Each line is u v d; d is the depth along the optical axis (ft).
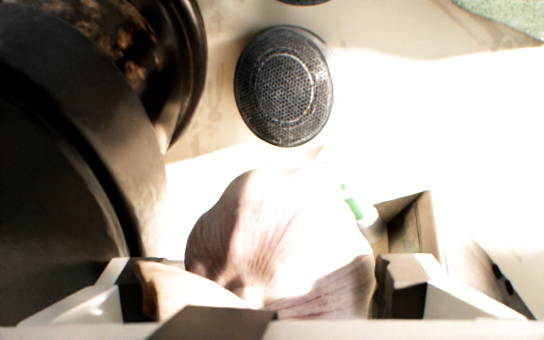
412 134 0.637
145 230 0.384
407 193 0.723
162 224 0.437
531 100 0.517
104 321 0.305
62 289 0.432
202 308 0.206
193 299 0.287
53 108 0.284
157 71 0.453
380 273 0.336
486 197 0.677
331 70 0.526
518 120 0.551
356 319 0.359
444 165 0.660
